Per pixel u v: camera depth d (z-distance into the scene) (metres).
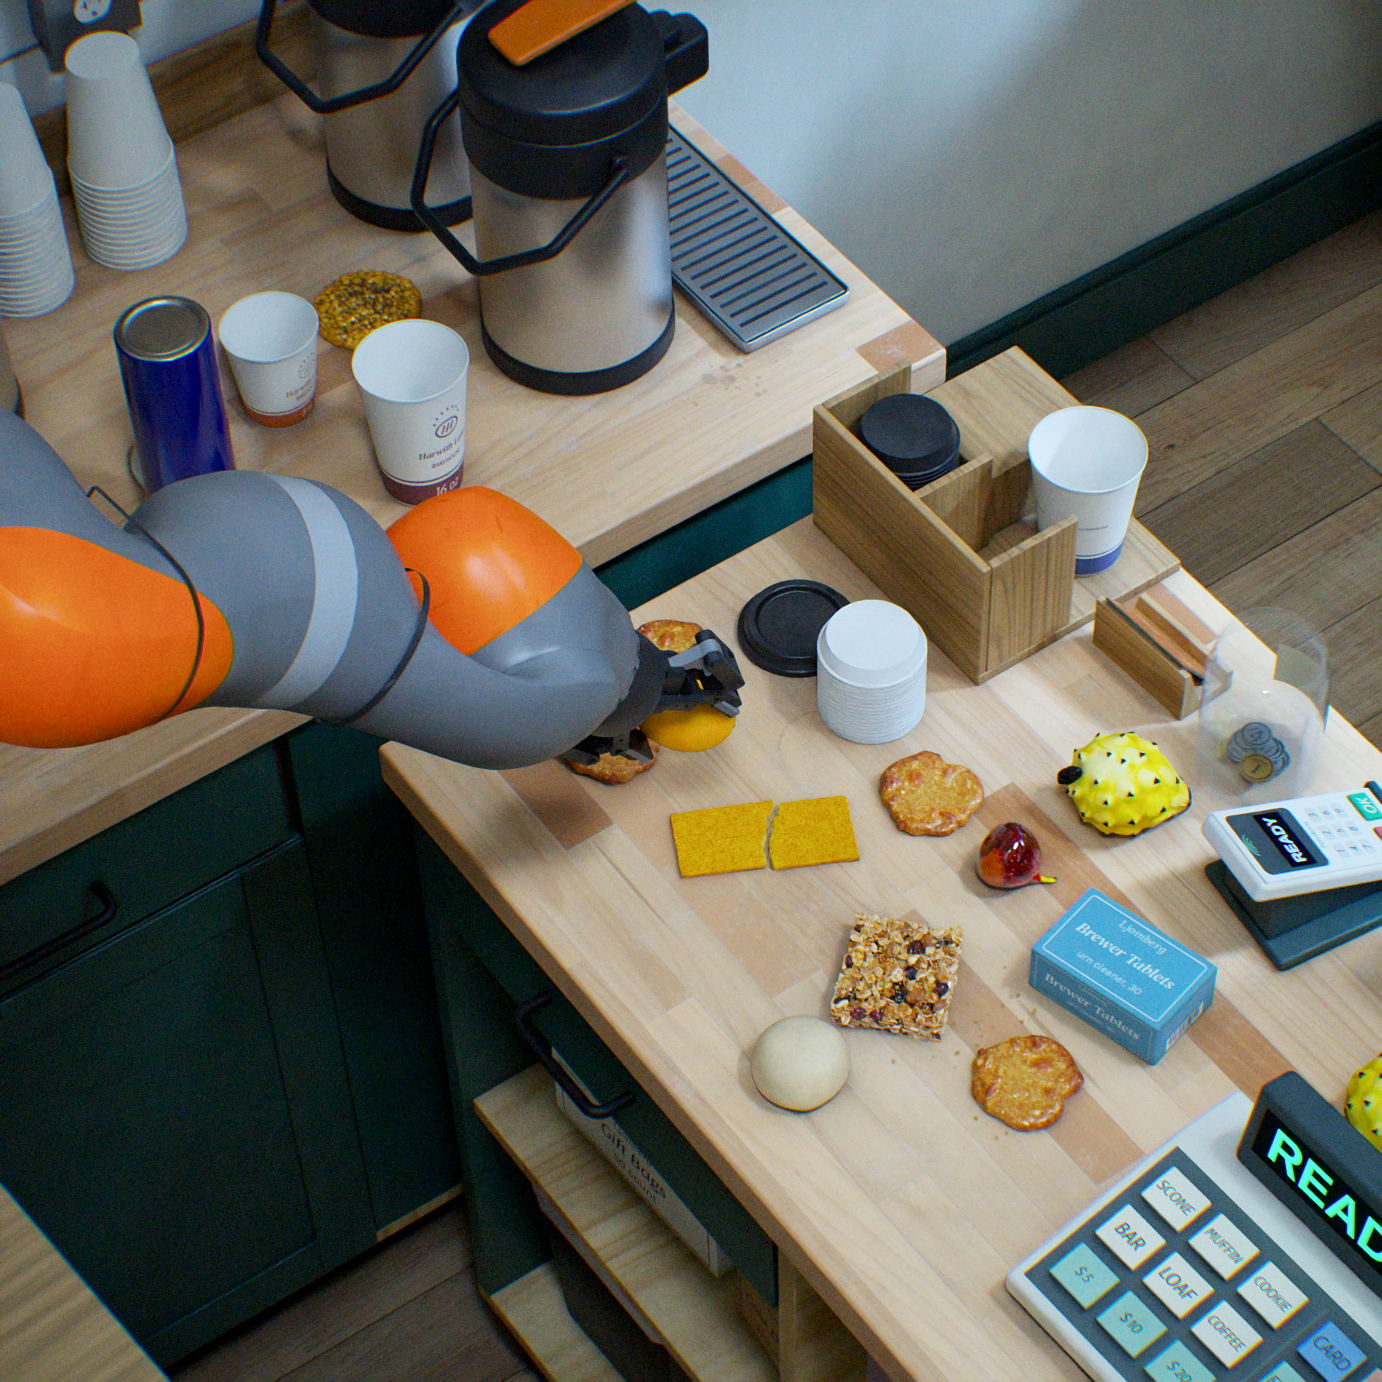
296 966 2.960
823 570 2.771
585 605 2.160
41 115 3.004
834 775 2.640
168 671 1.885
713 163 3.058
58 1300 2.387
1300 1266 2.297
